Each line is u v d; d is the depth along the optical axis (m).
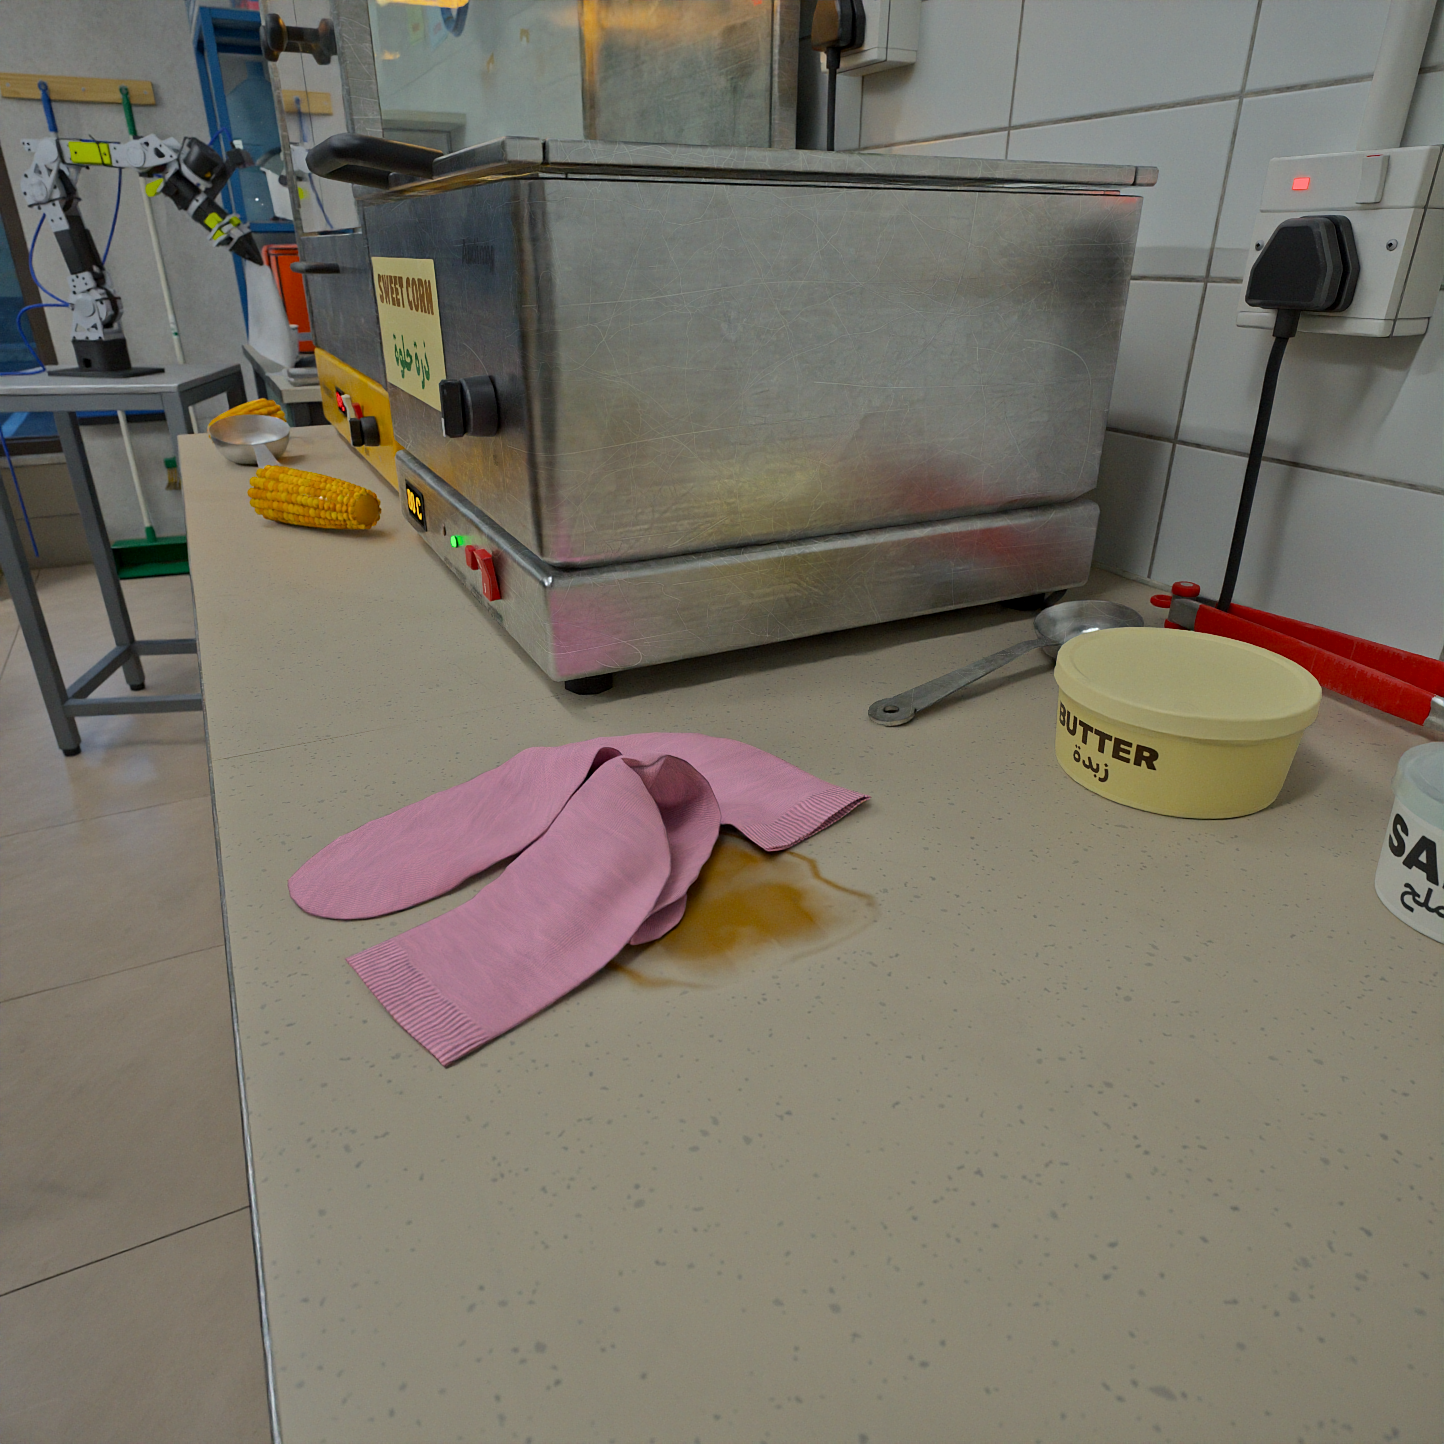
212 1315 1.157
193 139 2.052
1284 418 0.606
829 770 0.462
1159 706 0.406
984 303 0.536
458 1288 0.232
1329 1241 0.243
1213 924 0.357
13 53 3.253
